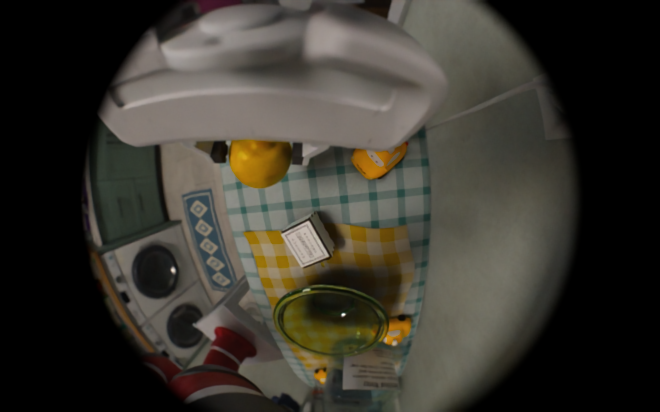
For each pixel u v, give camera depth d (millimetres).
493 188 197
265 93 58
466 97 213
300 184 257
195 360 891
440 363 292
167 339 744
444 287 361
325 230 258
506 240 168
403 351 312
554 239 82
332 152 245
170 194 1313
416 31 273
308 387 848
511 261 153
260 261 288
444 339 310
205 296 1445
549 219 91
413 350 524
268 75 51
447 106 281
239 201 272
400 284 273
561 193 73
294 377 945
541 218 104
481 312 200
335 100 66
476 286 232
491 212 205
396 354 313
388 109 72
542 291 85
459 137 269
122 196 769
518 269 136
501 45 92
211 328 471
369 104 72
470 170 254
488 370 122
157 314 768
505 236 171
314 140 95
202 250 1375
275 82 55
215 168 1211
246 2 60
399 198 248
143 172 1011
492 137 180
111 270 478
